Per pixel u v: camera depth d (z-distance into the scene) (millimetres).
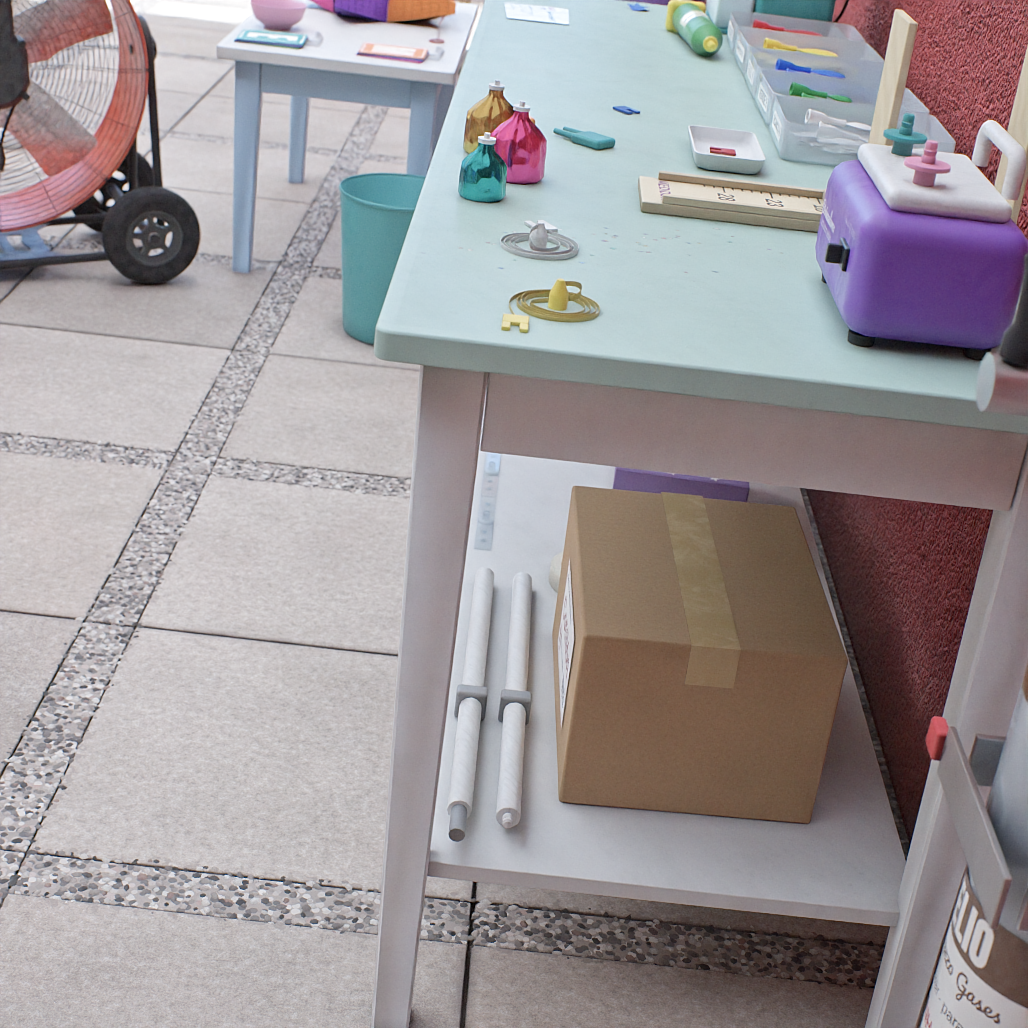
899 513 2221
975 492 1334
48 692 2084
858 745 1807
